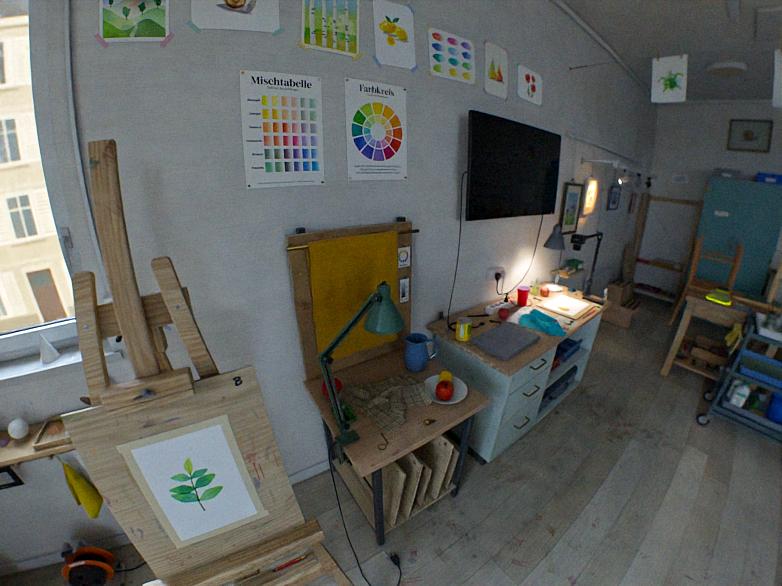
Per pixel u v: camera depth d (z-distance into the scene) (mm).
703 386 1890
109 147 416
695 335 2667
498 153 1442
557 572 942
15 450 600
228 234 979
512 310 1771
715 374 1770
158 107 736
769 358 1325
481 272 1799
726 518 920
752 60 1469
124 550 966
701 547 846
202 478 535
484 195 1470
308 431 1427
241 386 575
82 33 542
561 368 1789
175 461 505
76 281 418
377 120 1146
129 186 761
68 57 537
